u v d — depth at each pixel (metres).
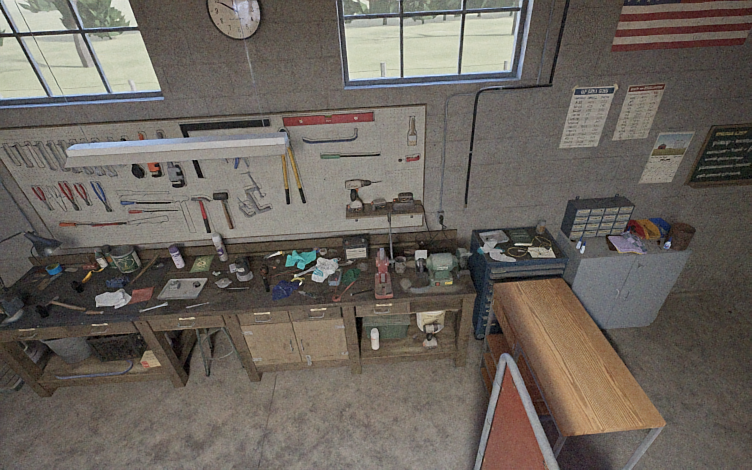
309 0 2.173
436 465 2.536
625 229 3.093
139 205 2.849
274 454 2.637
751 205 3.213
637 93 2.595
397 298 2.617
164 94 2.424
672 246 2.938
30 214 2.869
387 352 3.060
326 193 2.882
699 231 3.348
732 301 3.591
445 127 2.638
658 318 3.512
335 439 2.707
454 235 3.161
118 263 2.922
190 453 2.666
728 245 3.464
